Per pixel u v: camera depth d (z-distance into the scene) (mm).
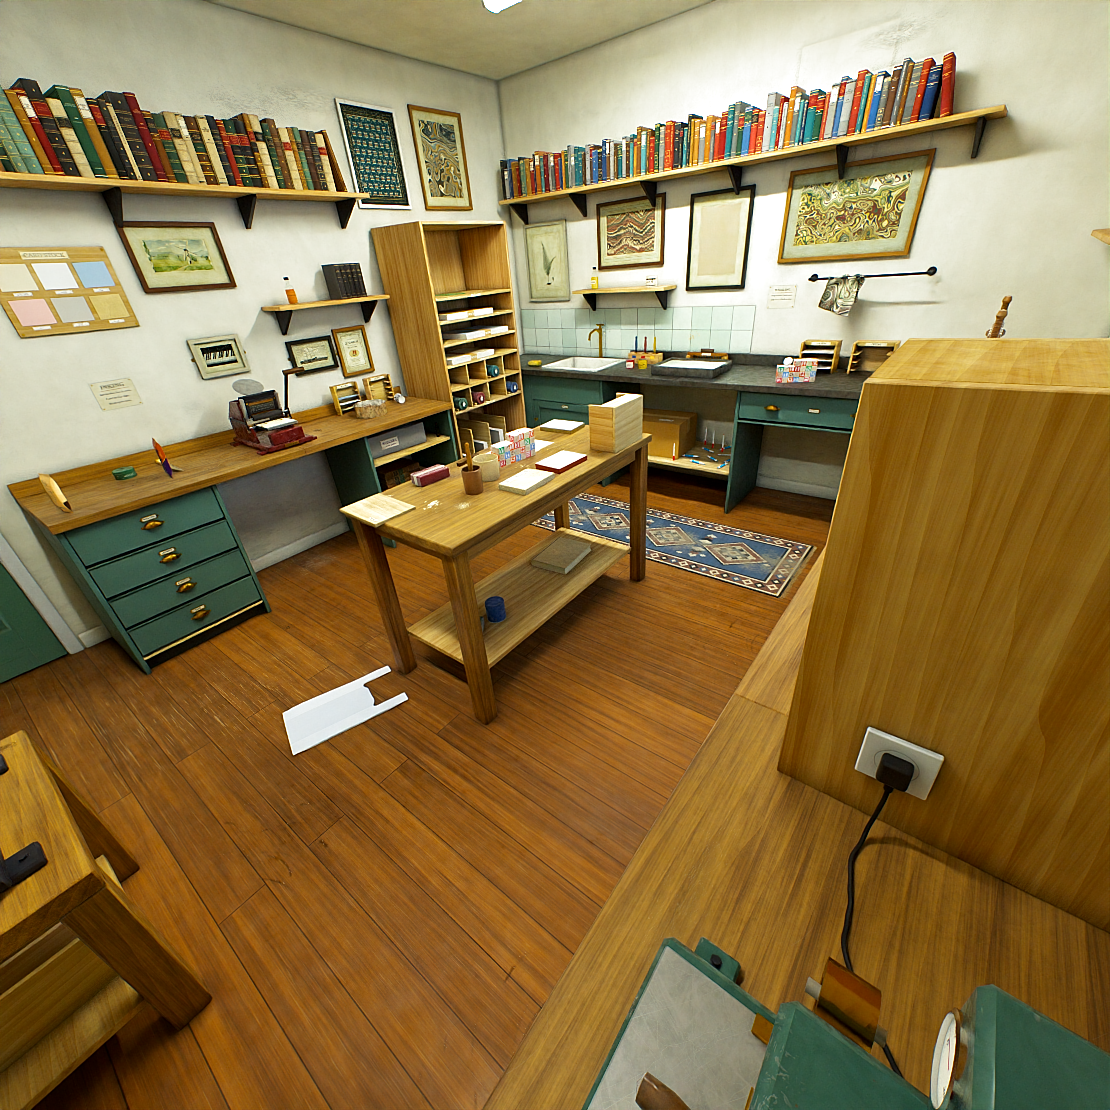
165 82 2503
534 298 4502
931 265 2865
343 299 3220
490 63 3545
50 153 2139
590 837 1685
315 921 1535
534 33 3142
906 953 624
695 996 541
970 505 522
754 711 951
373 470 3257
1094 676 524
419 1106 1190
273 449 2797
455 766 1961
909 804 718
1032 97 2427
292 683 2433
